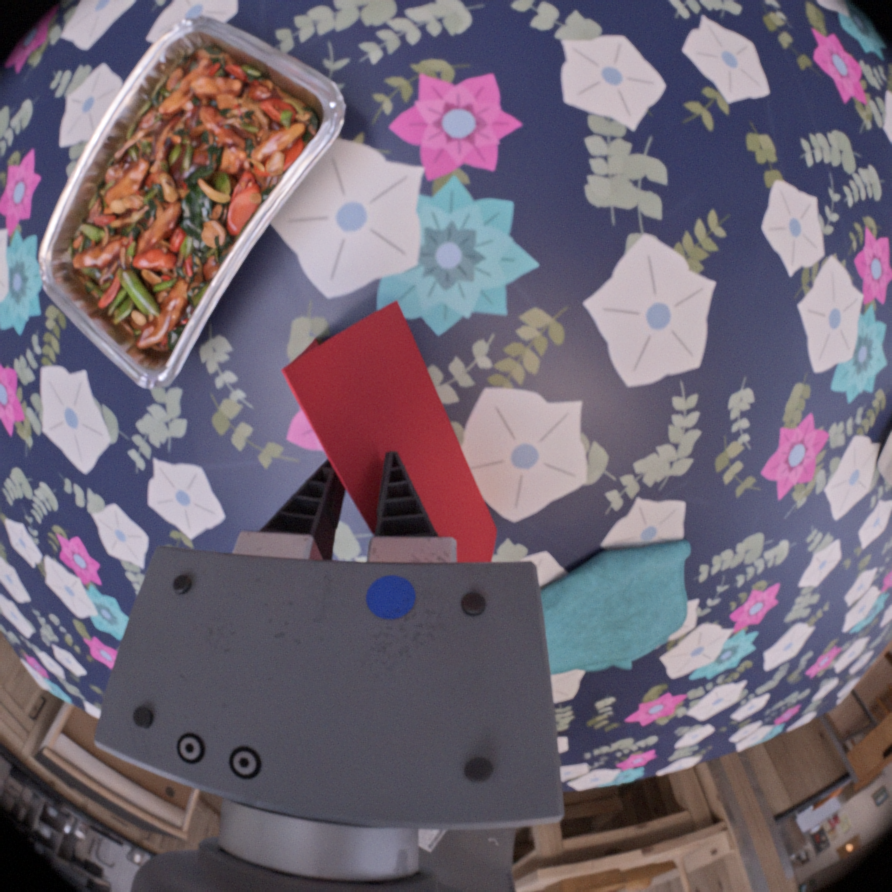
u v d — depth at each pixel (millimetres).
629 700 428
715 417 279
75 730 799
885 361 260
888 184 189
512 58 182
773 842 588
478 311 247
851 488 317
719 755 581
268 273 232
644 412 276
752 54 163
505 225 227
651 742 496
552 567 328
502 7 165
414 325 250
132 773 872
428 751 73
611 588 316
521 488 297
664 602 339
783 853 531
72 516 303
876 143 174
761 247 227
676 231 226
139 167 168
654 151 205
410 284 240
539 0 162
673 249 231
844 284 234
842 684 547
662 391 270
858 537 349
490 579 105
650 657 391
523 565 108
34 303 220
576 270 238
